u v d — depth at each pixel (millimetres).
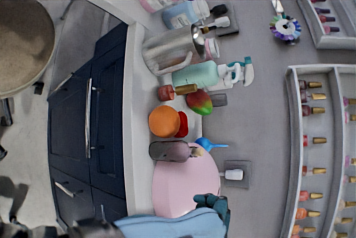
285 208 380
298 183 314
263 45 407
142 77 269
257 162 436
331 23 251
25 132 565
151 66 273
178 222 96
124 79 259
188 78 334
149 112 286
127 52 257
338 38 221
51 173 596
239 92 463
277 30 352
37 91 577
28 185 560
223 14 448
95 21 868
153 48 247
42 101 640
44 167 649
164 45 237
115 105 291
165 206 270
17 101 519
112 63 303
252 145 445
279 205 392
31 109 589
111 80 311
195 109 386
